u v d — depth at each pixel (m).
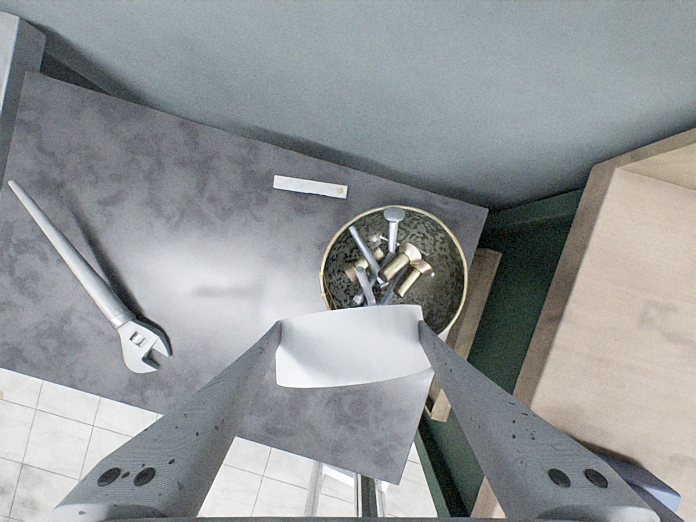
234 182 0.340
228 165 0.339
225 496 1.323
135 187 0.343
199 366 0.355
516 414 0.088
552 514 0.062
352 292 0.328
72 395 1.309
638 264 0.335
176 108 0.691
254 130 0.679
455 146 0.460
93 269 0.332
